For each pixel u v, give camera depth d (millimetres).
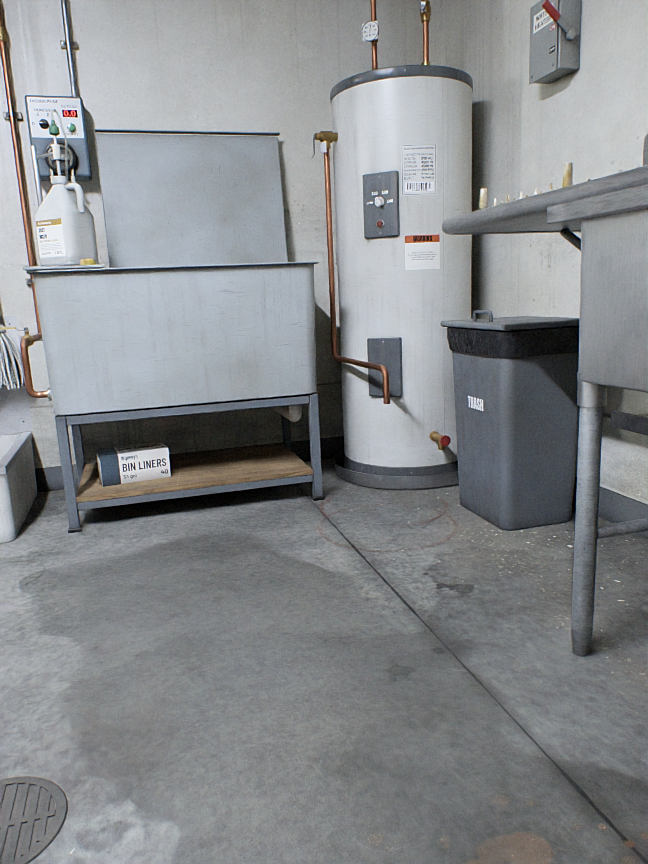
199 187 2593
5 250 2509
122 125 2538
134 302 2108
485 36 2482
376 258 2380
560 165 2140
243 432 2902
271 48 2633
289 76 2672
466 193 2409
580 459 1251
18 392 2615
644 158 1735
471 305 2786
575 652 1336
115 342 2117
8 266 2522
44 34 2410
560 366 1944
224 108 2628
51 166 2381
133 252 2543
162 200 2559
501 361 1911
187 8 2523
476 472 2146
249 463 2538
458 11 2650
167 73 2547
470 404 2122
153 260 2565
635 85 1804
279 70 2658
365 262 2408
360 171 2348
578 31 1983
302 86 2694
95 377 2123
